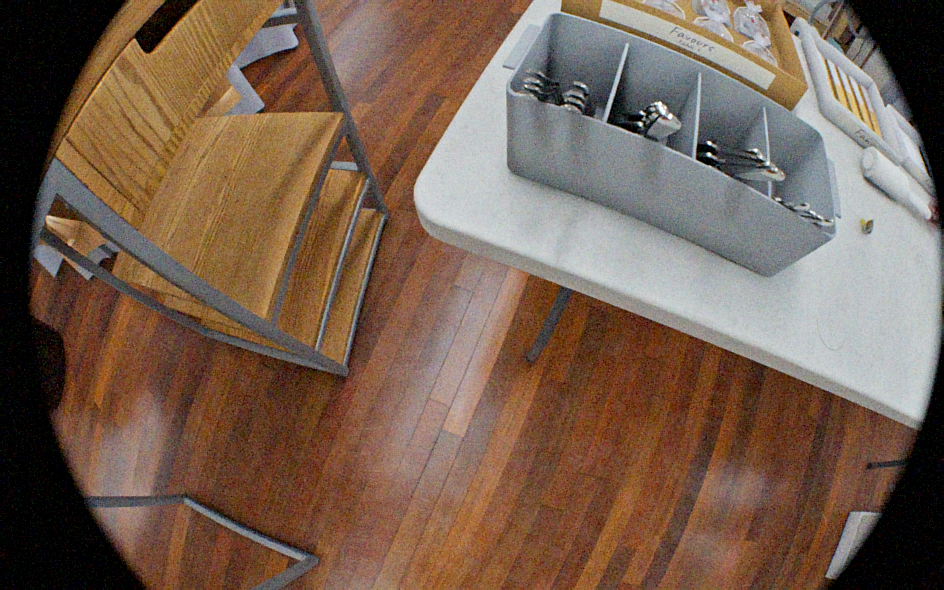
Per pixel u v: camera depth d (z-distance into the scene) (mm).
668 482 949
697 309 344
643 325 1099
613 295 364
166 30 406
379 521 919
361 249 1103
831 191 266
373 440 994
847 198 396
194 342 1070
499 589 855
